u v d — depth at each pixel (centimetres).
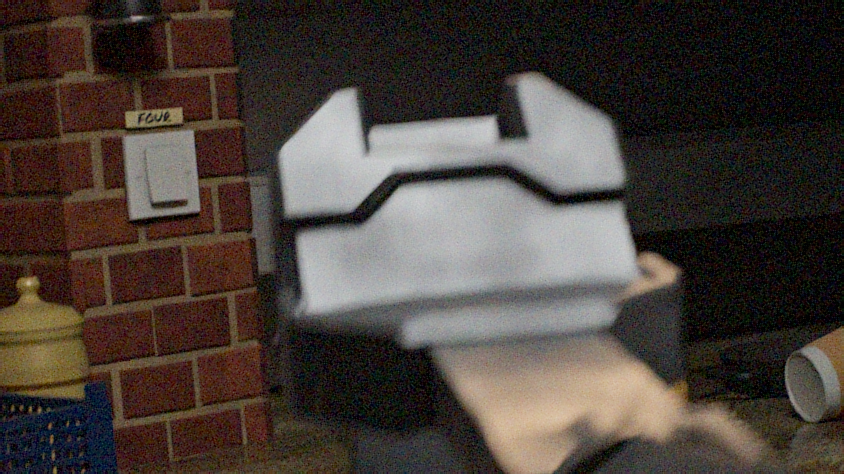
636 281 52.4
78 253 208.1
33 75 209.4
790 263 286.2
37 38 208.0
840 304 288.9
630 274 54.6
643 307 50.8
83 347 199.0
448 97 269.7
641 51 278.0
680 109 280.1
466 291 51.9
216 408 218.9
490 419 41.7
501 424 41.2
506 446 38.4
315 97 264.1
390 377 49.4
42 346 195.0
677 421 35.7
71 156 207.5
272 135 262.6
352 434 70.9
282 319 53.1
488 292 51.6
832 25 287.2
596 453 35.2
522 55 272.7
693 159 248.3
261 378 222.2
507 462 37.4
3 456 168.2
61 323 195.6
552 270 54.6
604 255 55.0
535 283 52.3
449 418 46.3
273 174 56.0
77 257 208.0
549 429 39.4
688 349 269.4
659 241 279.7
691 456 33.0
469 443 43.6
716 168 249.3
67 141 207.4
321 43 264.2
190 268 216.5
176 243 215.8
